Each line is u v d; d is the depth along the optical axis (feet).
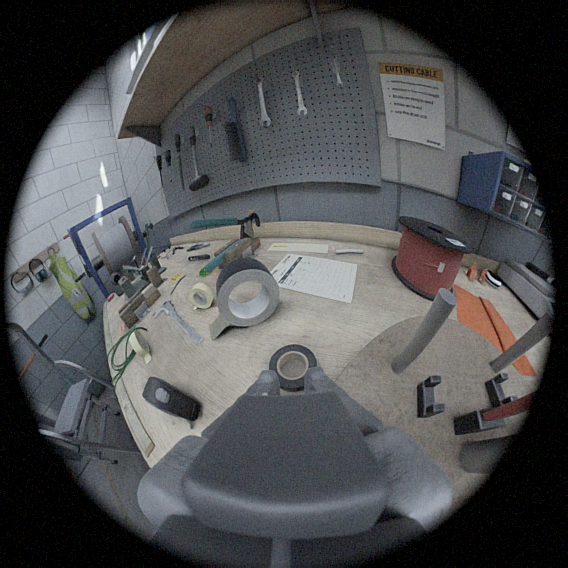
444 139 0.399
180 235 2.872
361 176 1.115
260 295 0.926
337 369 0.584
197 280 1.400
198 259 1.832
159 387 0.365
